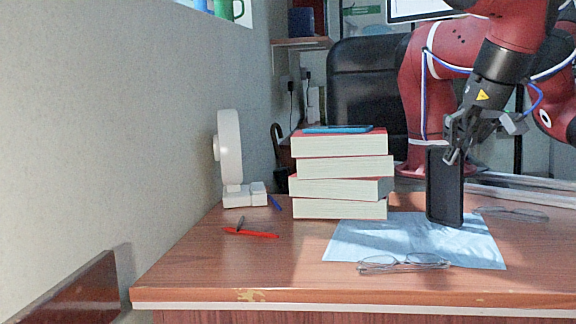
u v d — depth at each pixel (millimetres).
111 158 759
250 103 1722
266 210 1148
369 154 1004
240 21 1805
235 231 1000
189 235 1002
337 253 855
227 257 869
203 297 756
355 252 856
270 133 2084
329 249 876
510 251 832
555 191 1181
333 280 751
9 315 539
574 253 811
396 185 4382
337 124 1920
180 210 1034
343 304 729
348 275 766
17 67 562
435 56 1146
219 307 758
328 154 1018
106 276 702
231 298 750
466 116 861
